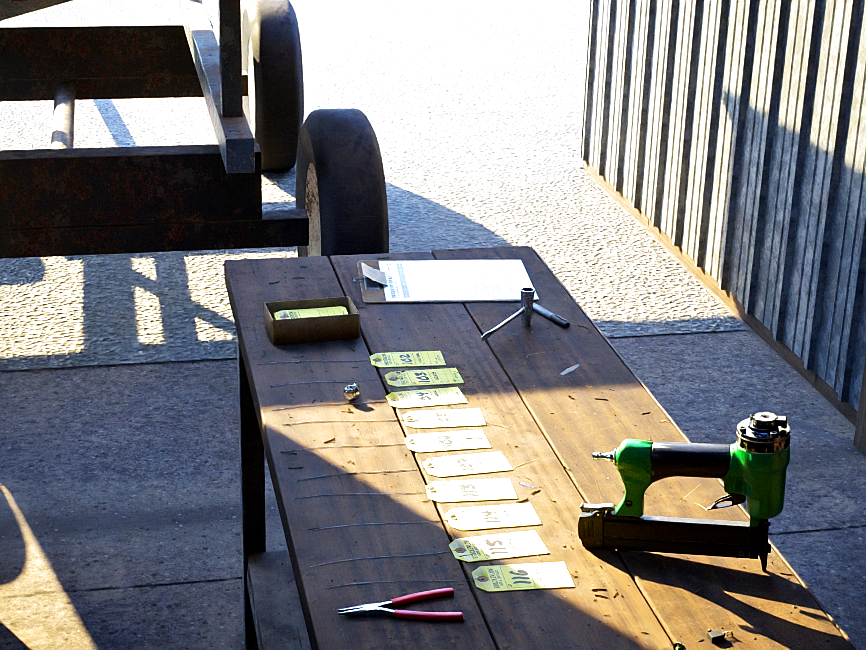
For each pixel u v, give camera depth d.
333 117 4.560
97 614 3.362
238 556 3.606
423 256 3.052
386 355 2.579
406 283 2.896
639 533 1.981
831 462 4.142
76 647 3.243
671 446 1.929
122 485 3.916
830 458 4.165
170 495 3.873
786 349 4.775
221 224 4.611
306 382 2.468
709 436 4.272
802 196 4.606
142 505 3.821
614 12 6.207
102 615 3.359
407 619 1.838
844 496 3.963
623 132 6.162
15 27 6.156
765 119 4.837
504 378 2.507
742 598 1.901
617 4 6.172
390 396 2.427
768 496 1.899
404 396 2.428
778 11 4.659
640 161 5.975
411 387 2.464
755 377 4.661
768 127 4.781
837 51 4.338
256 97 6.182
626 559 1.981
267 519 3.773
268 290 2.853
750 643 1.809
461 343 2.640
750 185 4.977
